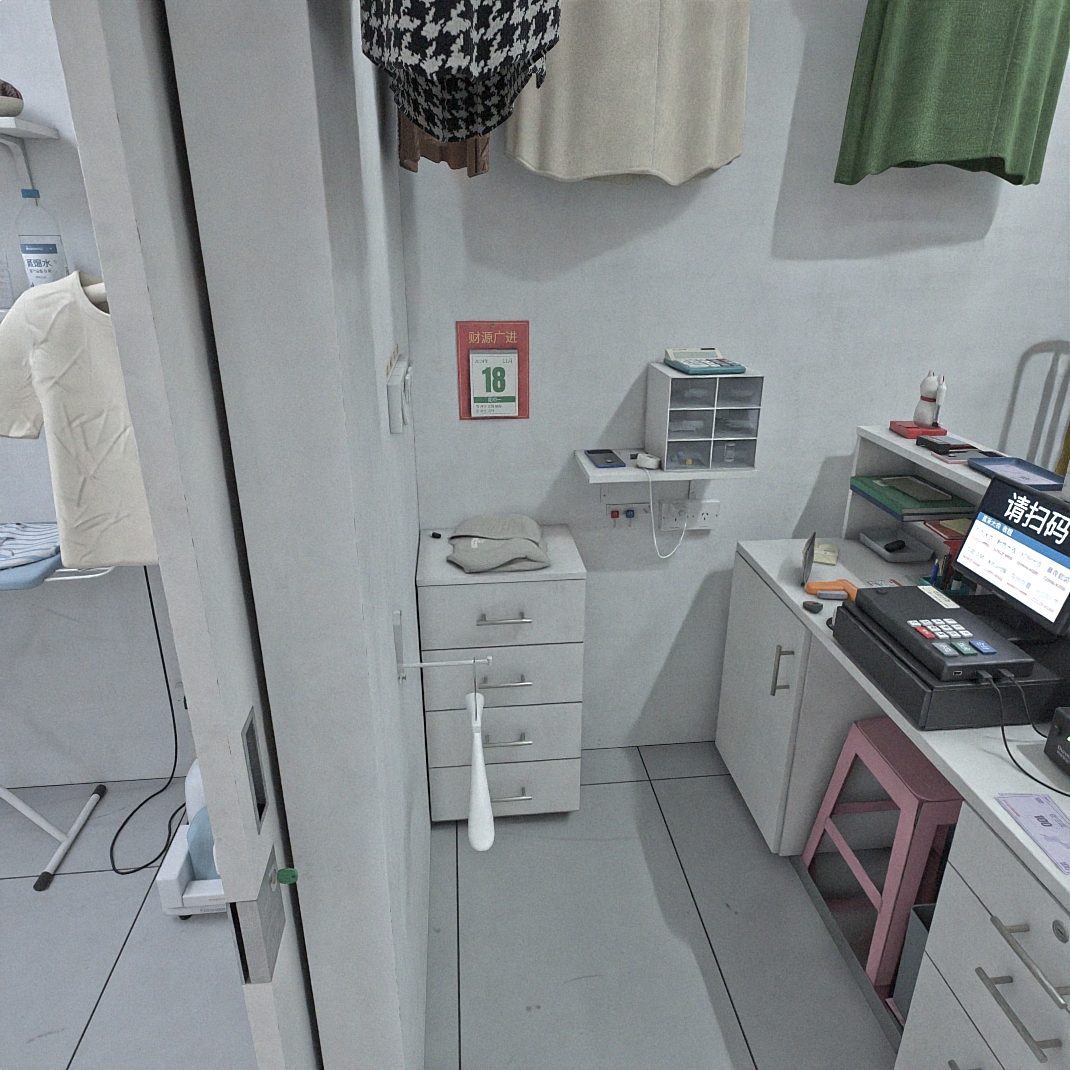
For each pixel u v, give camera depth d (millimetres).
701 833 2150
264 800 915
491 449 2097
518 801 2121
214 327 746
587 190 1883
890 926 1614
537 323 1987
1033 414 2235
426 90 996
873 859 1989
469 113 1031
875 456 2111
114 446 1520
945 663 1308
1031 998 1085
